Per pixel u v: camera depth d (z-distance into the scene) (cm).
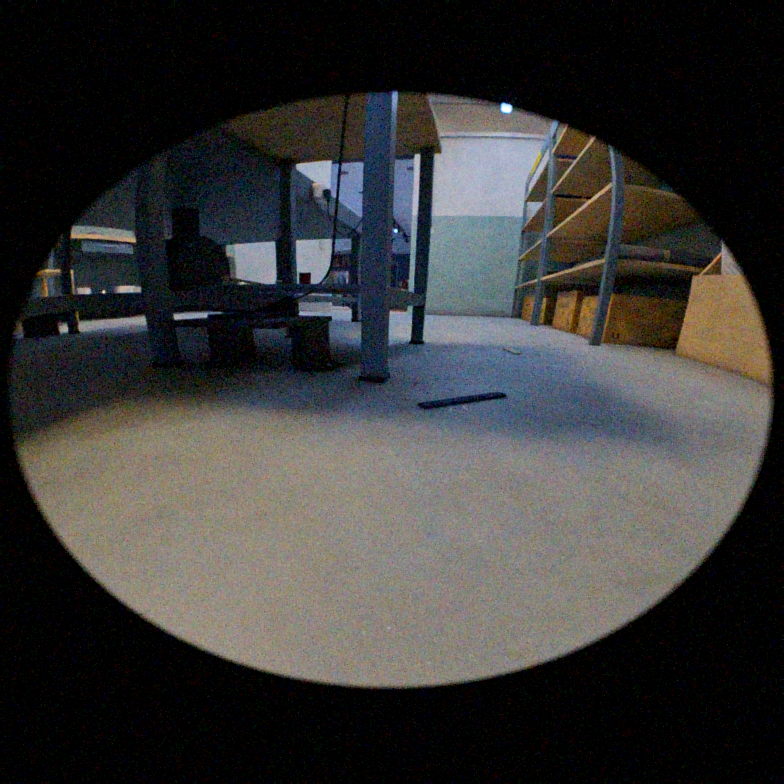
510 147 294.0
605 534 19.4
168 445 30.7
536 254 282.2
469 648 12.0
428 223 96.0
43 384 51.1
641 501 22.9
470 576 16.4
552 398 50.0
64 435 31.2
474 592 15.3
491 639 12.5
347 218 167.3
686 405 47.6
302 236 201.1
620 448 32.3
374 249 49.1
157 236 57.2
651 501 22.8
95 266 282.5
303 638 12.4
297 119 68.1
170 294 63.6
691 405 47.6
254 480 25.4
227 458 28.8
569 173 155.8
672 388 58.5
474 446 32.6
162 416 38.4
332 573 16.5
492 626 13.2
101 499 21.2
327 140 82.6
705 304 93.0
